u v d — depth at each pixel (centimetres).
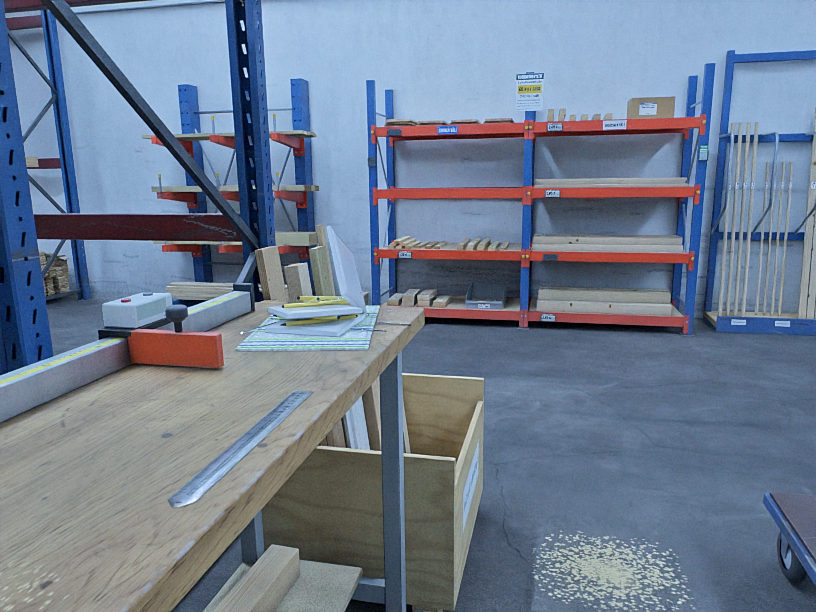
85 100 602.8
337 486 162.6
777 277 497.9
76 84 601.4
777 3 458.8
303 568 155.5
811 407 318.7
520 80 451.8
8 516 55.1
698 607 173.0
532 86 450.8
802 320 457.0
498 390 350.1
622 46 487.9
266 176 218.0
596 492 236.3
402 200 553.3
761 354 412.7
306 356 103.5
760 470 252.1
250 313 137.2
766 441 279.2
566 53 498.0
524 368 389.4
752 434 286.8
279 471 66.9
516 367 391.7
